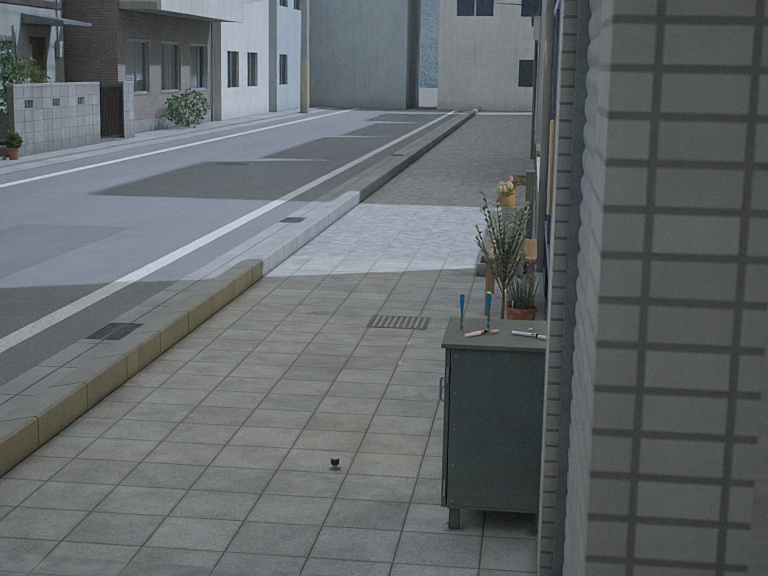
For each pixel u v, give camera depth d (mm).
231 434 5656
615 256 1317
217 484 4980
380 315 8416
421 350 7404
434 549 4347
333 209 13363
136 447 5441
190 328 7792
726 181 1288
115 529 4481
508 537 4470
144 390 6390
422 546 4372
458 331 4590
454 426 4444
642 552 1372
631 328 1329
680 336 1324
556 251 3654
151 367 6875
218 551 4295
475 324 4721
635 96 1284
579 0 3469
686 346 1325
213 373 6766
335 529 4518
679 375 1331
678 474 1351
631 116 1289
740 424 1333
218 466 5203
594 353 1361
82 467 5160
